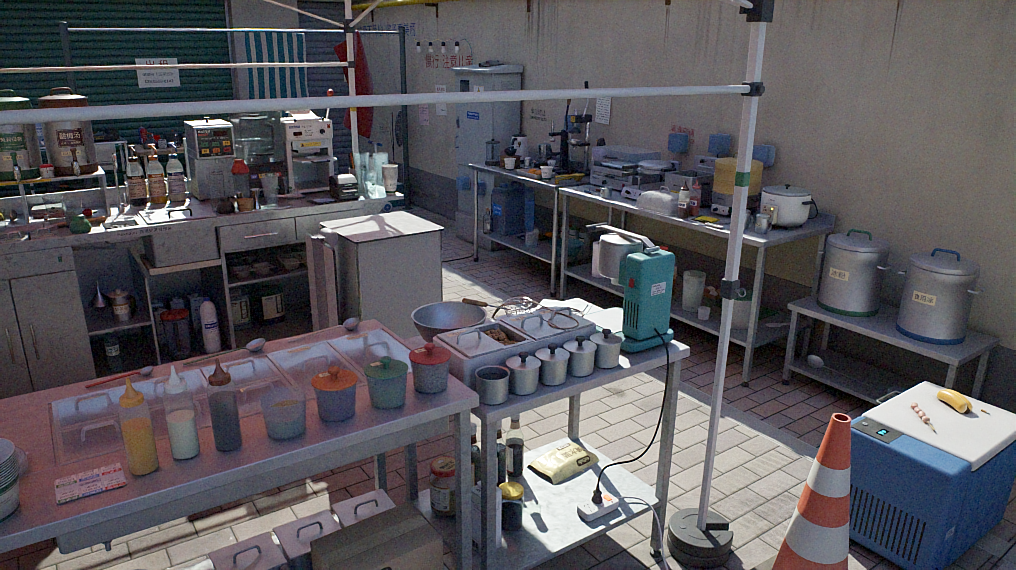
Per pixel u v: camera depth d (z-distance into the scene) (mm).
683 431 3255
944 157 3241
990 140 3066
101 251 3729
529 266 5686
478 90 5833
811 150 3802
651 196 4010
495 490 1894
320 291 3198
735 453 3078
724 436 3214
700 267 4595
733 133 4203
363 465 2962
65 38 5455
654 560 2423
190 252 3408
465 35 6417
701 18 4244
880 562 2409
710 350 4139
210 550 2438
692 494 2790
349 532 1910
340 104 1309
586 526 2226
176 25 7455
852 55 3518
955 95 3153
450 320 2262
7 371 3072
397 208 7677
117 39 7173
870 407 3482
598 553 2456
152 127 7592
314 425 1594
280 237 3636
